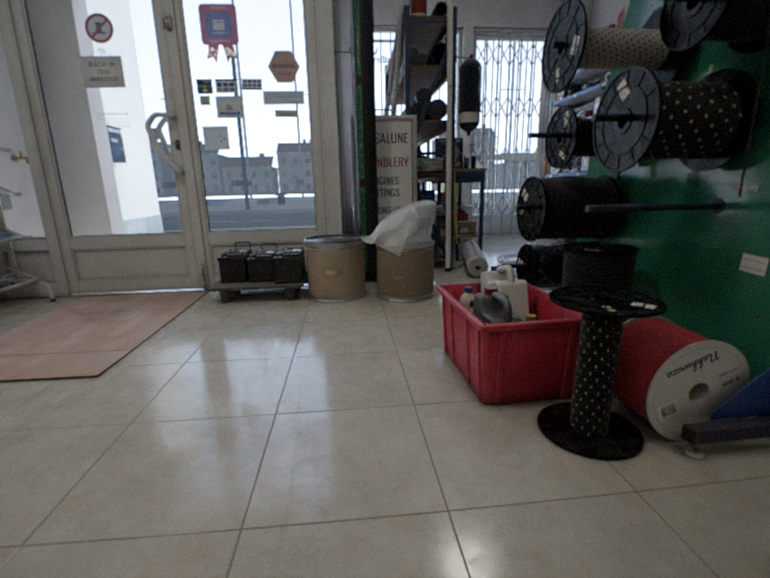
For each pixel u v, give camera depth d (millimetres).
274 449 1097
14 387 1473
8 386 1482
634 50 1276
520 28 4852
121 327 2102
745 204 1112
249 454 1078
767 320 1065
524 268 1847
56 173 2592
